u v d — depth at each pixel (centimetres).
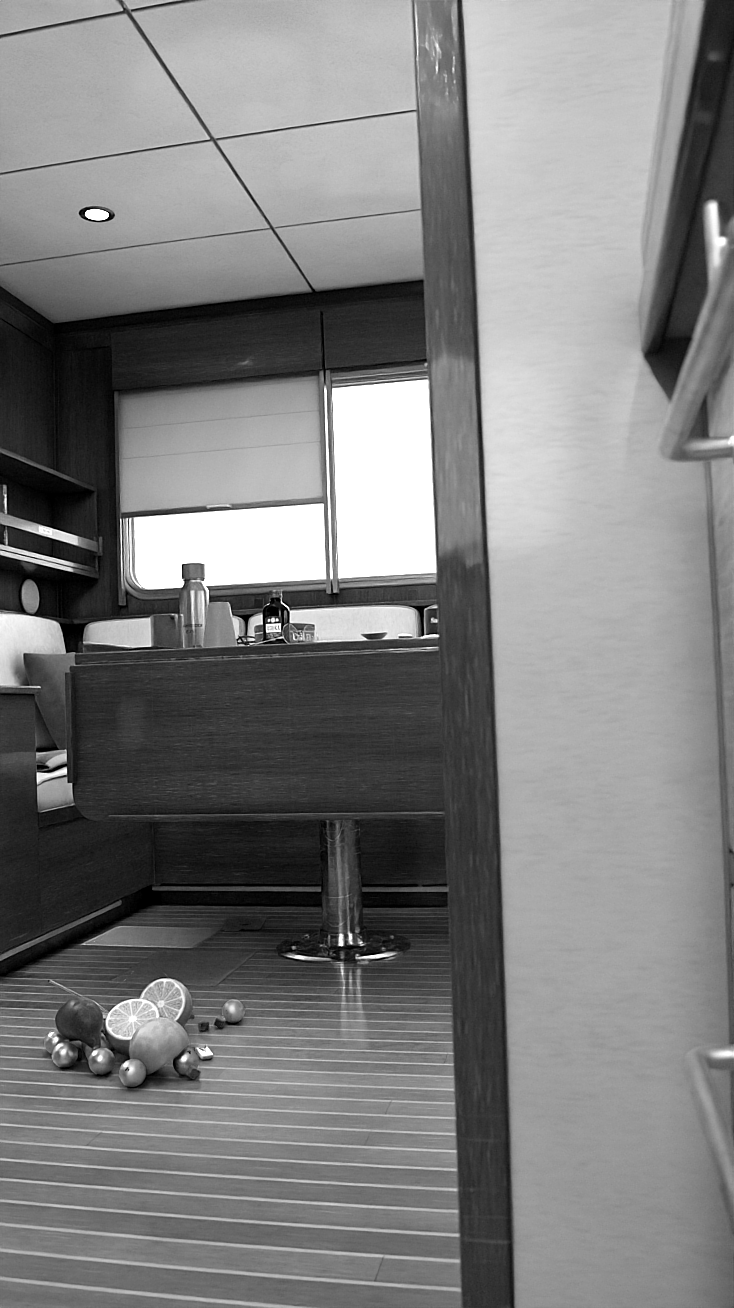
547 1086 80.5
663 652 80.0
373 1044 185.0
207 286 368.6
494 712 82.4
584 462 81.7
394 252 345.6
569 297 82.4
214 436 381.3
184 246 334.9
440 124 84.4
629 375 81.3
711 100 45.1
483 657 82.1
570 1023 80.4
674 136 50.8
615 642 80.8
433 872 302.6
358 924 256.5
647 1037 79.2
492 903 81.3
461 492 83.0
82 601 392.2
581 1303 79.4
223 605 240.0
